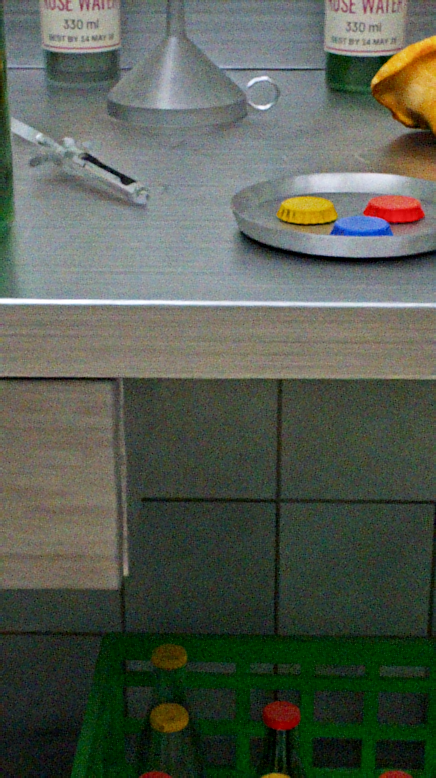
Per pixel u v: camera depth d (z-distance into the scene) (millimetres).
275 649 1263
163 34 1217
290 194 830
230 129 1013
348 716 1488
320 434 1370
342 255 727
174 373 689
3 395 706
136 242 761
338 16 1112
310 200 797
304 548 1416
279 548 1417
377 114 1059
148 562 1426
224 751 1446
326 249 726
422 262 729
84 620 1453
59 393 705
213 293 684
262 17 1210
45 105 1089
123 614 1449
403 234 764
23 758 1435
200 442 1376
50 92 1136
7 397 707
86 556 739
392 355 683
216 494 1397
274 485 1392
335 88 1151
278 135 995
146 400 877
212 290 688
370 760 1304
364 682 1272
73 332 683
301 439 1373
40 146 965
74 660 1470
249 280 702
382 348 682
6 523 733
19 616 1452
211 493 1396
